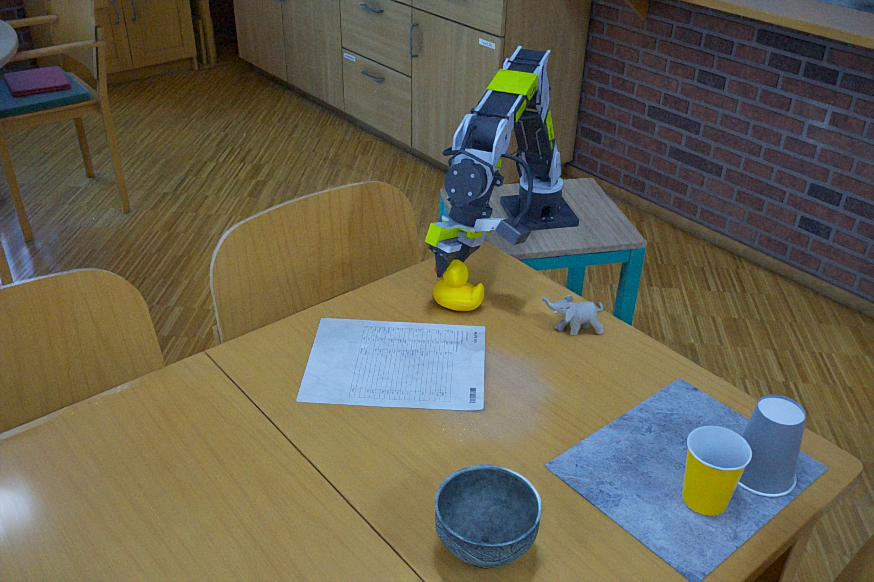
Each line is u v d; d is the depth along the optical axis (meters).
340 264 1.553
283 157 3.729
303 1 3.925
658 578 0.980
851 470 1.135
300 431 1.178
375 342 1.356
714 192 3.074
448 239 1.353
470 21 3.079
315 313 1.423
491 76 3.091
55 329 1.265
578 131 3.502
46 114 2.951
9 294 1.212
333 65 3.911
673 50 3.004
